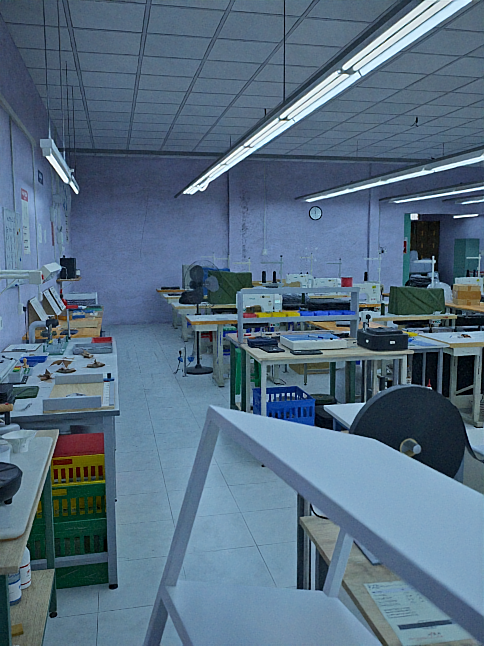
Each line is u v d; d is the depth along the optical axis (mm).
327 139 9824
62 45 5226
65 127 8766
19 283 4890
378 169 12627
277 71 6022
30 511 1655
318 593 1266
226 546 3067
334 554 1277
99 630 2397
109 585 2702
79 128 8839
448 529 717
